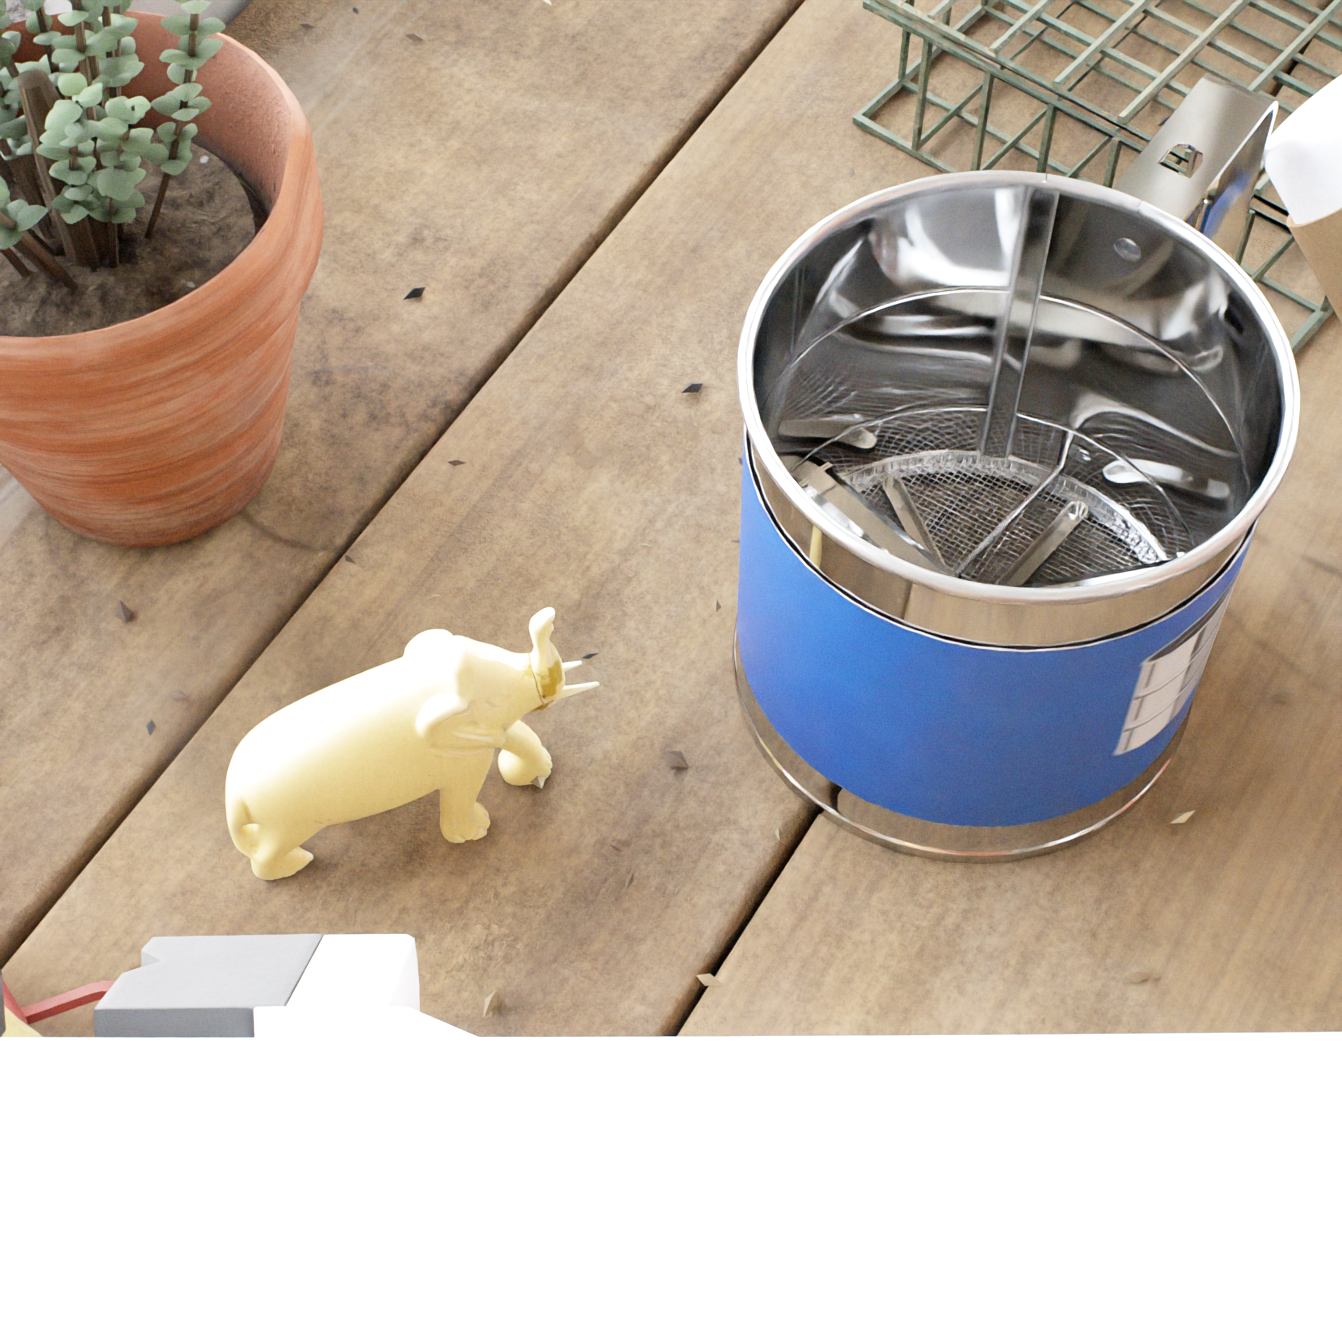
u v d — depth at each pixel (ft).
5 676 1.595
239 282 1.406
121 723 1.572
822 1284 0.176
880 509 1.630
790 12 1.988
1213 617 1.369
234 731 1.568
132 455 1.505
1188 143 1.453
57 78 1.433
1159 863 1.506
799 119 1.900
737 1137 0.208
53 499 1.588
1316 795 1.534
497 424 1.719
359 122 1.902
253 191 1.565
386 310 1.784
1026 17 1.745
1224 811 1.527
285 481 1.690
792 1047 0.238
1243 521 1.263
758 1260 0.181
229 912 1.490
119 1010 0.354
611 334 1.768
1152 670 1.352
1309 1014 1.444
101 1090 0.220
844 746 1.442
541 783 1.537
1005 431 1.619
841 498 1.595
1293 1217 0.189
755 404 1.314
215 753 1.558
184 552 1.654
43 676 1.595
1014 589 1.238
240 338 1.436
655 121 1.900
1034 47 1.947
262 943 0.394
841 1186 0.197
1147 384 1.505
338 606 1.626
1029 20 1.745
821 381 1.518
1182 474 1.521
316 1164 0.201
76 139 1.311
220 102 1.551
